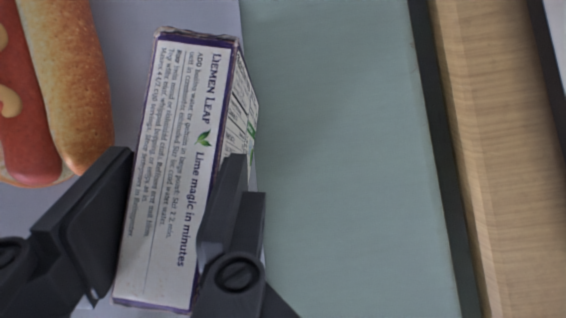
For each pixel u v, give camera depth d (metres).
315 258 0.165
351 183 0.166
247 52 0.172
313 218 0.166
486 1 0.168
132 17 0.172
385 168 0.165
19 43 0.128
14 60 0.125
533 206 0.161
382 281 0.163
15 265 0.064
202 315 0.057
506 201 0.162
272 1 0.173
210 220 0.073
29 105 0.124
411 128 0.166
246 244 0.078
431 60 0.215
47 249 0.073
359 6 0.170
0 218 0.169
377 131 0.167
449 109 0.175
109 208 0.089
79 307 0.087
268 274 0.165
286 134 0.169
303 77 0.170
